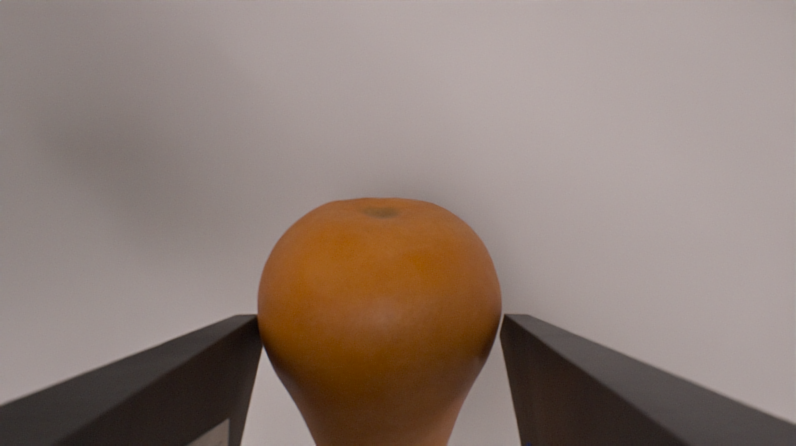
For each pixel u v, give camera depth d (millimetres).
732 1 231
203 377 94
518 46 230
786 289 228
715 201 229
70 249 225
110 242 225
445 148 228
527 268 227
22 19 228
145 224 226
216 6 229
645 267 228
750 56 231
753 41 231
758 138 230
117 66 228
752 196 229
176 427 81
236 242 226
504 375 226
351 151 228
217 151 227
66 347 224
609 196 228
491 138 228
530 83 229
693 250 228
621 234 228
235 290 225
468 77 229
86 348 224
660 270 228
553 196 228
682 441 52
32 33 228
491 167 228
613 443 69
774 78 231
